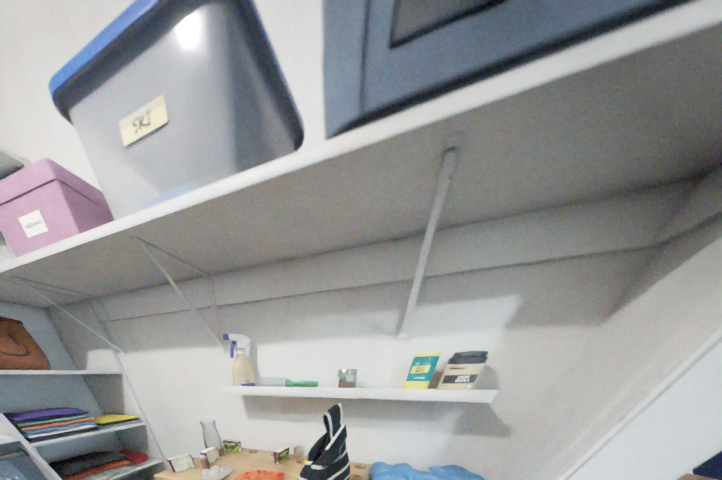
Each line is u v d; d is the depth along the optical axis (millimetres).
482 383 621
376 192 377
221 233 483
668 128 280
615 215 396
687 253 359
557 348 530
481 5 220
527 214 427
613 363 427
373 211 421
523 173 343
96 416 1234
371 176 346
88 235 501
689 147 305
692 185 358
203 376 948
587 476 432
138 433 1354
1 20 533
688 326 315
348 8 245
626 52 214
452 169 332
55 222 533
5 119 650
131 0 451
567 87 239
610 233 408
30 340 905
